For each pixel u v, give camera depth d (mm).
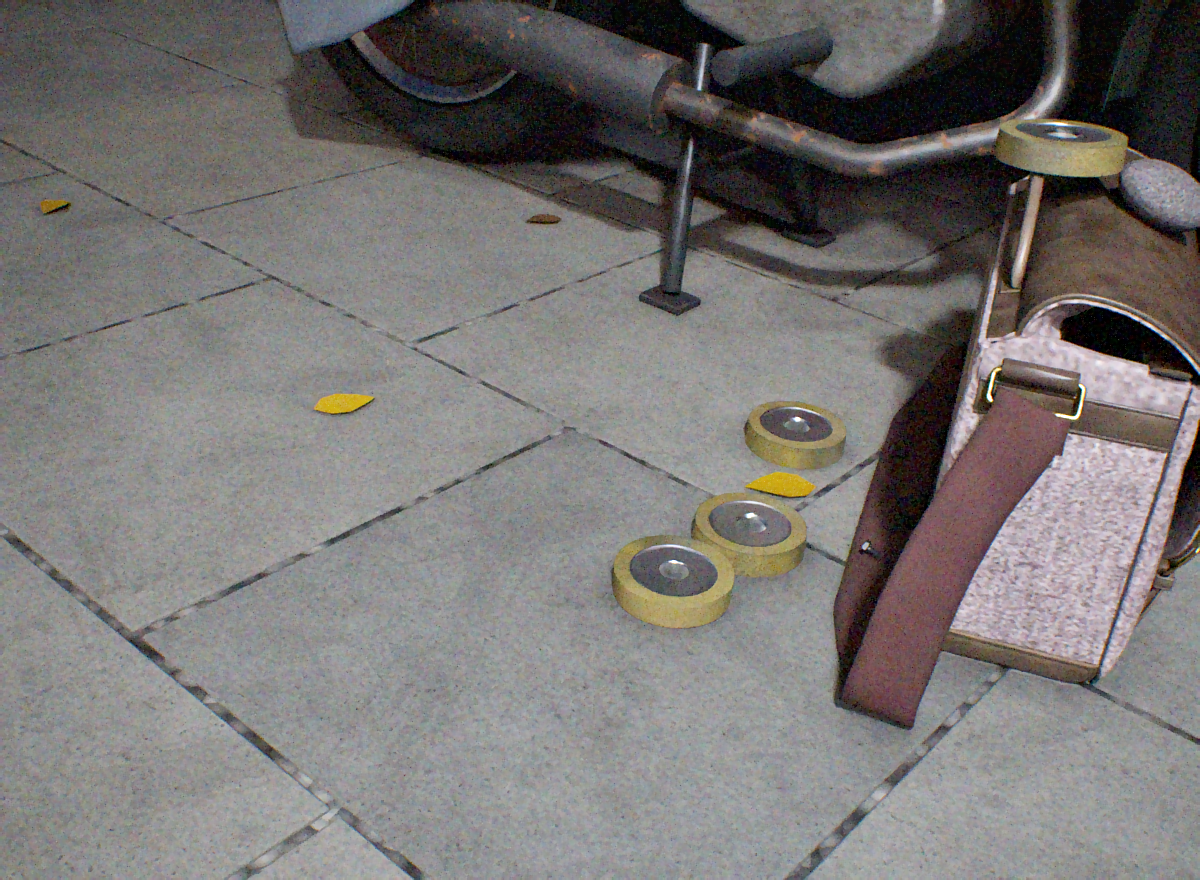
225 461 981
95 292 1224
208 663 781
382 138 1701
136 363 1107
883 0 1099
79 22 2115
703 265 1395
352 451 1007
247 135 1669
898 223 1558
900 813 715
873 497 998
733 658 821
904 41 1100
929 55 1102
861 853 688
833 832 702
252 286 1263
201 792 691
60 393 1053
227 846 660
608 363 1173
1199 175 1052
